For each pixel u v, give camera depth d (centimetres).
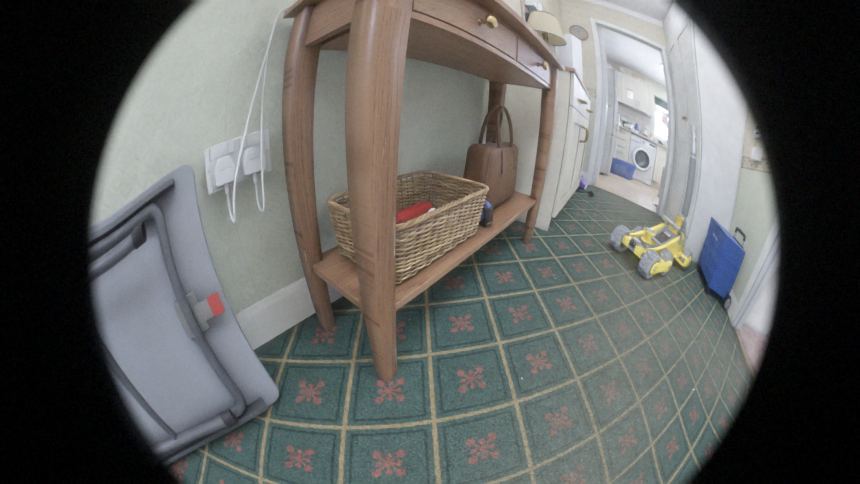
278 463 27.6
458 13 28.2
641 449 25.7
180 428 15.2
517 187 123.5
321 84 45.1
